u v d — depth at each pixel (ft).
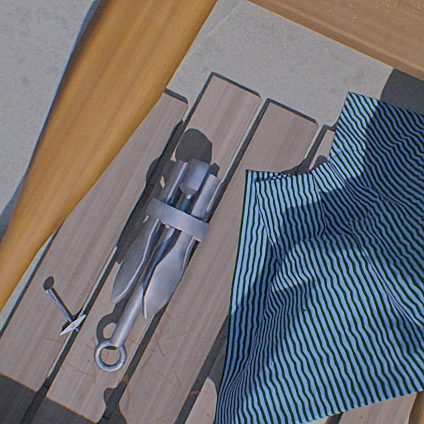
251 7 2.722
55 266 2.515
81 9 2.484
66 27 2.471
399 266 2.027
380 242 2.172
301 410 2.006
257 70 2.695
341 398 1.955
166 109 2.623
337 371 2.010
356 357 2.002
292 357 2.082
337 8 2.099
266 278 2.497
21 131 2.401
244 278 2.497
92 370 2.447
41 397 2.468
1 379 2.442
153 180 2.640
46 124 1.957
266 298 2.484
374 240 2.178
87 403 2.427
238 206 2.555
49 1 2.490
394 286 1.986
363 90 2.670
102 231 2.538
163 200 2.292
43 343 2.465
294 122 2.613
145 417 2.418
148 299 2.252
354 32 2.085
